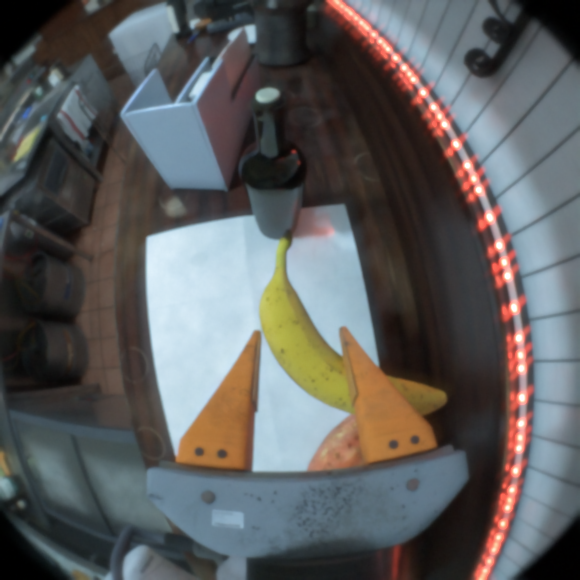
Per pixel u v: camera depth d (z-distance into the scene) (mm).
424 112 262
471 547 186
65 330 1243
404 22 222
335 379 156
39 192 959
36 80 762
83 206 1435
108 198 1620
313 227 460
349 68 446
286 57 525
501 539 138
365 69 380
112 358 1404
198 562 319
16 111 744
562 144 106
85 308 1459
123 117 260
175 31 577
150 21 1084
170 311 428
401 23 230
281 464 381
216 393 129
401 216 433
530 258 186
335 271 445
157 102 321
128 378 403
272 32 440
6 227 674
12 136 802
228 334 423
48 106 961
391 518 67
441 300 350
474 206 235
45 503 452
